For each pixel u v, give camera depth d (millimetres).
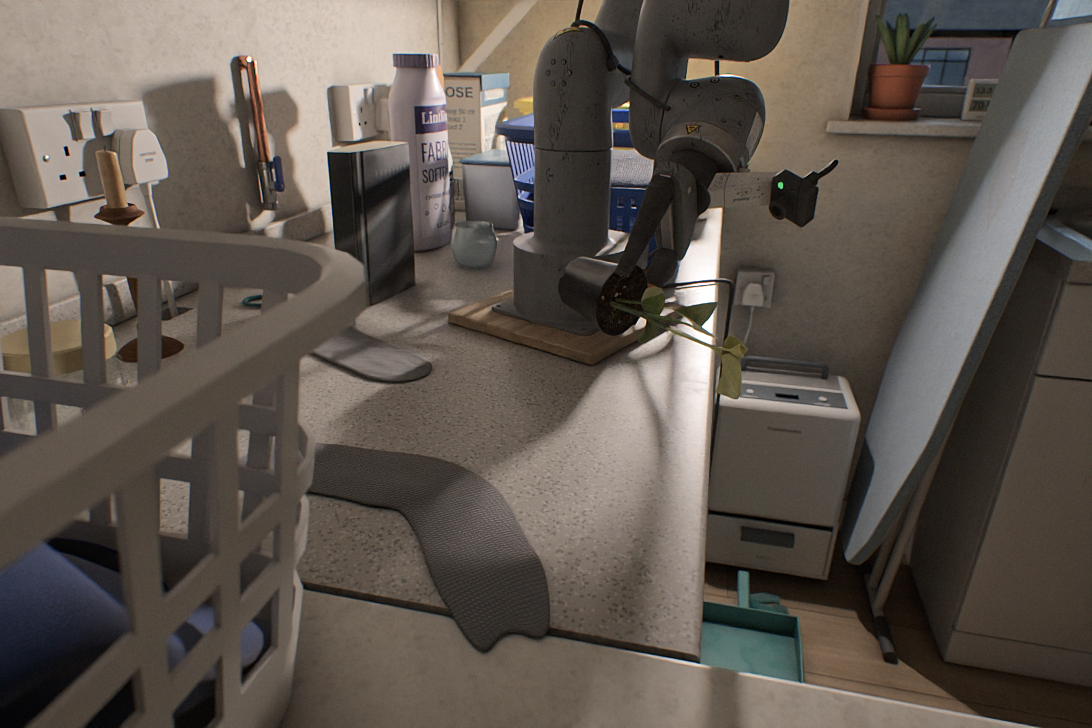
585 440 548
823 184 1616
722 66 1571
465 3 1646
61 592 193
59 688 208
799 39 1516
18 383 344
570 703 325
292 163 1074
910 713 322
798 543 1676
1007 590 1411
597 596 390
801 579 1750
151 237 306
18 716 210
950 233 1434
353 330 753
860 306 1702
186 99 848
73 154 674
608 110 686
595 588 395
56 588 193
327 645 355
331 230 1180
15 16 636
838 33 1495
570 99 668
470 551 418
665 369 674
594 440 548
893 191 1588
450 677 338
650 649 358
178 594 206
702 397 619
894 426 1493
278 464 249
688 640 361
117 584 297
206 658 230
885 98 1541
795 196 577
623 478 499
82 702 176
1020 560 1380
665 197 556
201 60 866
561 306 730
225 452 212
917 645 1556
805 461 1590
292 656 304
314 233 1130
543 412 590
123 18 749
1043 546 1358
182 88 840
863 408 1798
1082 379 1235
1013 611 1426
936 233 1601
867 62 1640
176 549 347
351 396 614
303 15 1061
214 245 300
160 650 204
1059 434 1270
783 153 1611
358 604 382
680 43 623
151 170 737
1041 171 1111
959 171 1542
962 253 1348
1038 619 1420
